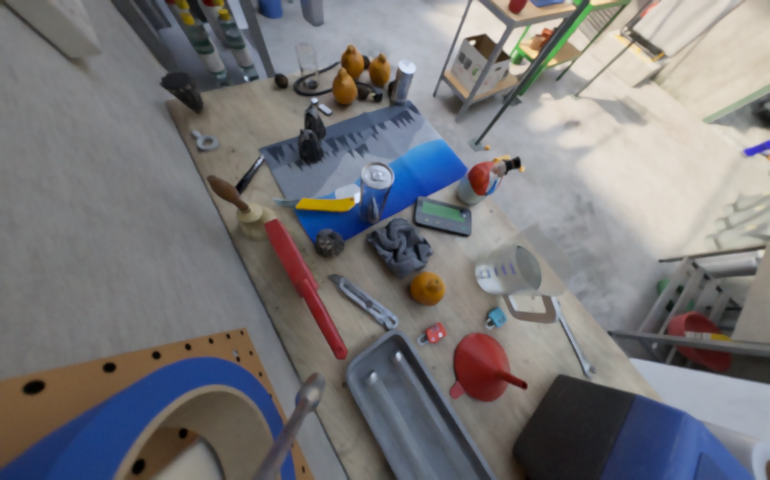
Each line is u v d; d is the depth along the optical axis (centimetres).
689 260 156.7
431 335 38.4
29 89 17.1
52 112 17.9
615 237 174.7
